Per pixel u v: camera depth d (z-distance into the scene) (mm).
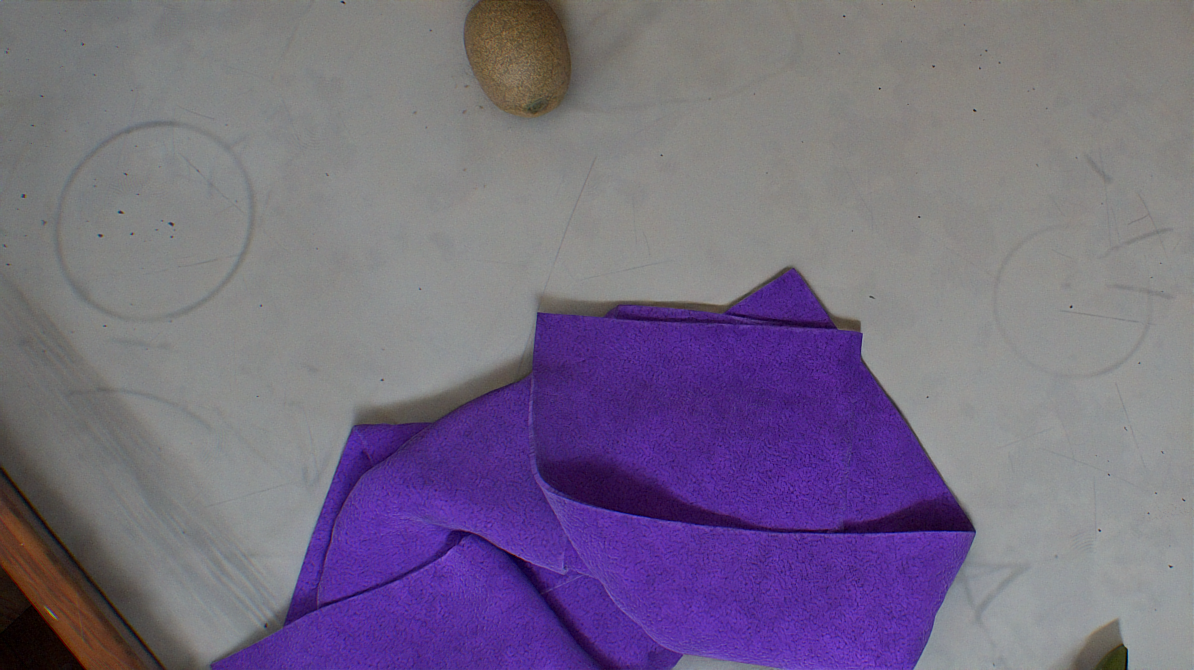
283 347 827
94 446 813
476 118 856
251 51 865
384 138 853
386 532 789
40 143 852
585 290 835
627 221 844
